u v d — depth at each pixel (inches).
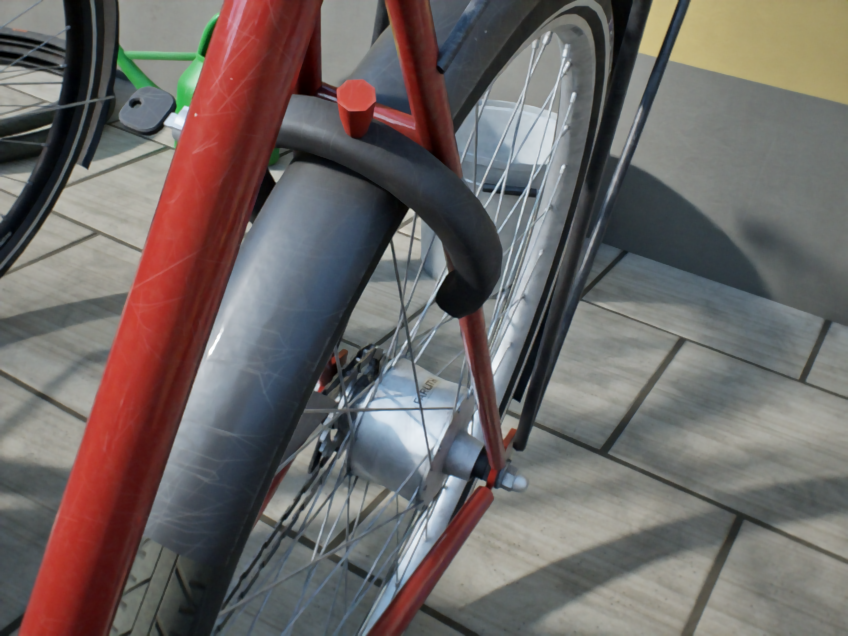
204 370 15.14
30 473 45.09
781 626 41.72
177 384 12.29
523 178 59.42
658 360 59.46
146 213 69.77
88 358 53.46
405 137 15.37
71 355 53.55
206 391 15.04
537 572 42.92
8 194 69.99
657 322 63.58
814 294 66.24
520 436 27.09
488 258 16.13
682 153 68.10
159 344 12.05
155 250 12.01
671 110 67.62
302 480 46.66
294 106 15.69
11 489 44.06
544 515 46.20
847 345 63.58
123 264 62.90
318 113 15.46
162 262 11.92
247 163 11.88
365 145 15.11
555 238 38.01
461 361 57.13
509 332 39.64
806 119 63.25
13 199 69.37
